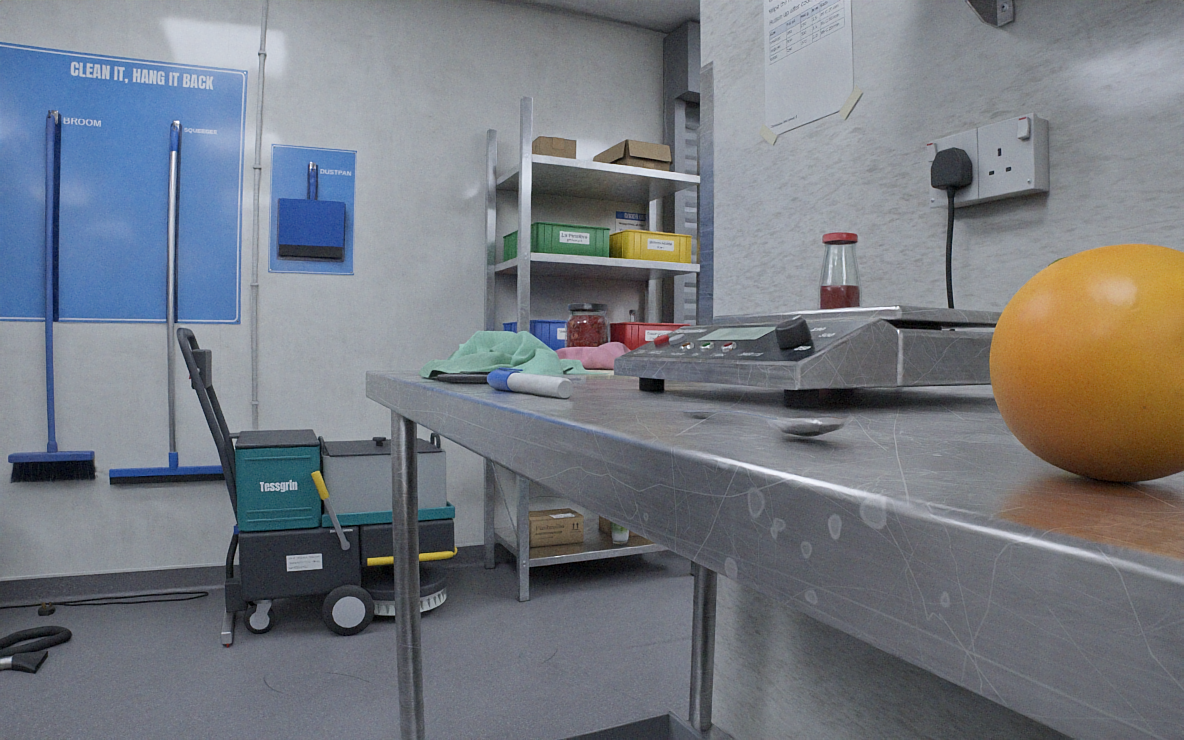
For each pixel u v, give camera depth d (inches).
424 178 113.72
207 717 65.17
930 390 25.08
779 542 7.98
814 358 16.29
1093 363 6.16
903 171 37.00
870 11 38.54
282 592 85.25
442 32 113.72
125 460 96.69
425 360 115.07
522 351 32.20
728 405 17.59
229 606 88.21
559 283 124.34
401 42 111.00
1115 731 4.54
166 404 98.87
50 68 90.30
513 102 119.44
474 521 119.50
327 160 107.08
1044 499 6.23
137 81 95.04
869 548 6.73
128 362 96.47
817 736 42.89
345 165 108.28
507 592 106.49
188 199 98.89
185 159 98.41
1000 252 31.82
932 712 35.00
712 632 49.28
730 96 51.18
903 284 37.25
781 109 45.95
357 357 110.49
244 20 100.80
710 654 49.27
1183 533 4.91
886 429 12.25
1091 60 27.45
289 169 104.77
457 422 21.22
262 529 84.09
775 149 46.74
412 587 40.31
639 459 10.99
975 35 32.46
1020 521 5.42
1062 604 4.93
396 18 110.43
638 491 11.02
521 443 15.97
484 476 117.92
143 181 96.15
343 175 108.23
